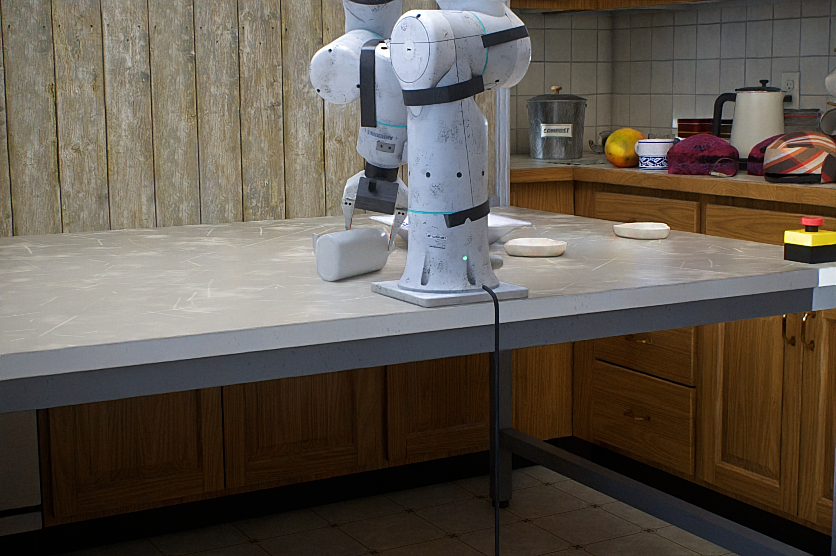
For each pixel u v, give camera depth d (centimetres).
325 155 320.5
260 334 177.1
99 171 293.9
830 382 295.0
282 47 311.5
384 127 212.0
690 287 213.1
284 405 337.3
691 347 334.8
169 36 297.8
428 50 189.3
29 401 164.0
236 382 177.3
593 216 370.2
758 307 222.3
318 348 182.7
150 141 298.8
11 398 162.8
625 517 344.7
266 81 310.6
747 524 334.9
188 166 303.9
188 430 325.2
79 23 287.7
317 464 344.1
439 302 191.6
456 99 191.9
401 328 187.7
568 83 442.6
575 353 383.3
